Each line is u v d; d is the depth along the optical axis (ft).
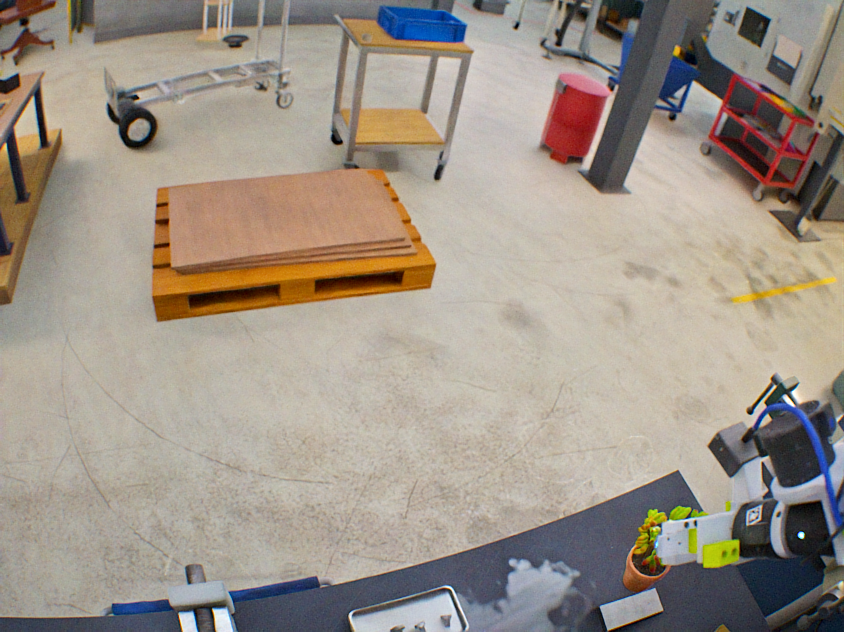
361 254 7.569
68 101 11.070
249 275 6.958
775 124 14.358
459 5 23.954
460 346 7.392
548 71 17.755
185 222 7.242
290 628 1.895
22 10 11.995
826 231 13.745
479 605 2.115
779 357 8.561
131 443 5.353
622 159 11.161
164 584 4.333
